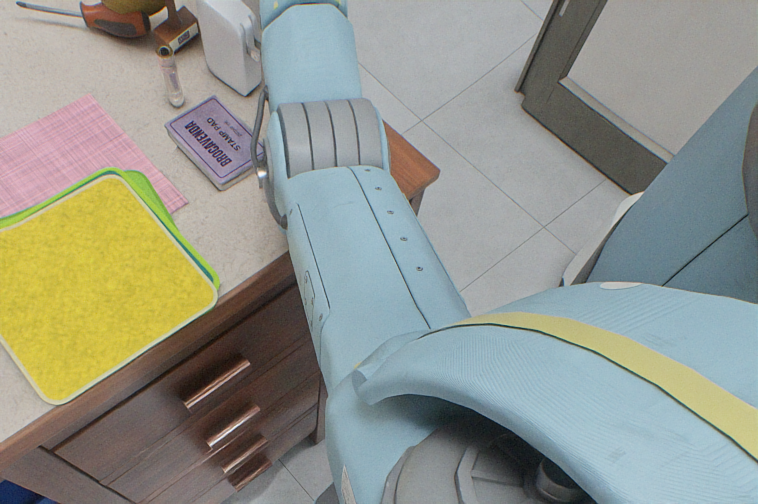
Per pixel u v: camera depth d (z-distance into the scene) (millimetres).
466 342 157
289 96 424
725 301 148
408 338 231
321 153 396
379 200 327
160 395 667
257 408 871
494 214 1702
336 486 256
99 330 528
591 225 1692
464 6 1966
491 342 150
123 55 650
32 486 631
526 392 132
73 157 601
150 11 641
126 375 537
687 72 1495
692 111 1521
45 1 665
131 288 544
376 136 399
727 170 203
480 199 1720
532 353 139
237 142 597
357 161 401
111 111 626
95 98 630
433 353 165
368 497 202
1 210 577
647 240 238
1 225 562
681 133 1558
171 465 870
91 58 647
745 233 189
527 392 132
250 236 576
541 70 1718
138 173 593
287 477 1422
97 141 609
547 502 153
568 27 1613
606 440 118
